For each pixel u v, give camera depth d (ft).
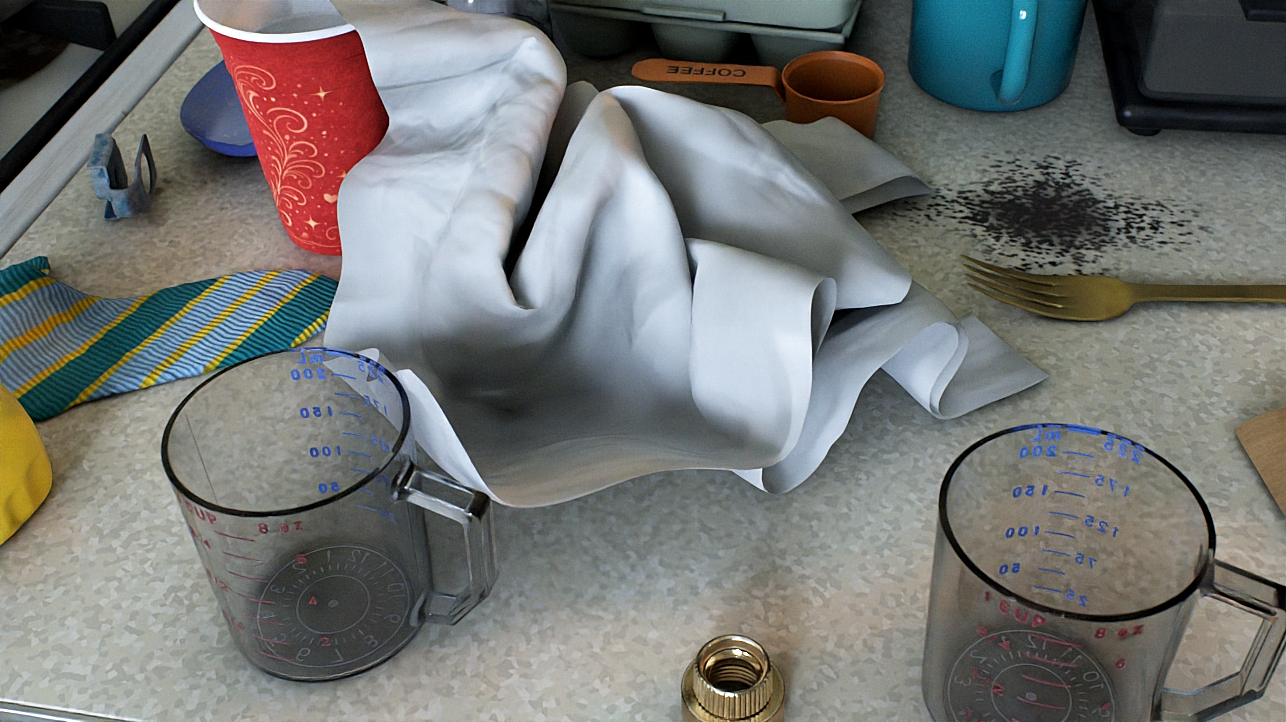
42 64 2.531
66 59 2.554
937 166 2.100
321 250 1.968
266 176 1.923
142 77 2.431
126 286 1.935
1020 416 1.695
